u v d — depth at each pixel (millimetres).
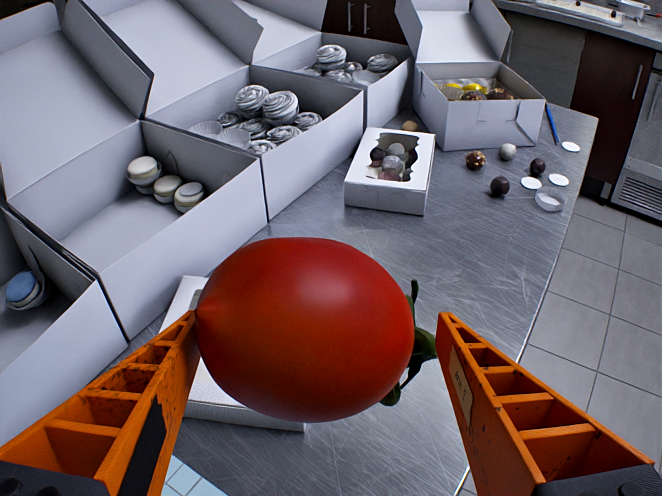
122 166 726
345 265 127
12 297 498
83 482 68
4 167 581
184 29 861
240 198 604
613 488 67
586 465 86
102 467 73
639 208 2081
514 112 790
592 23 1698
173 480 396
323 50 996
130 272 487
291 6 1054
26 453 77
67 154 638
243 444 428
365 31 2320
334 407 124
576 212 2169
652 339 1563
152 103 749
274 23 1051
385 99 867
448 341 132
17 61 650
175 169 732
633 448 76
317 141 703
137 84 669
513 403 96
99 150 677
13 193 575
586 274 1845
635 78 1741
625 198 2103
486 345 122
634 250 1947
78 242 661
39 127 632
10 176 581
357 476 402
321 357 116
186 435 434
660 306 1683
